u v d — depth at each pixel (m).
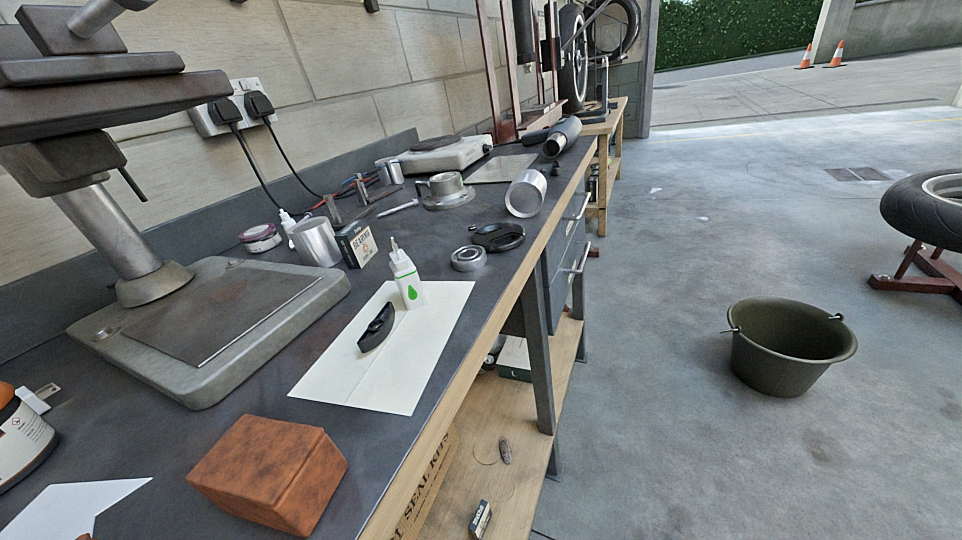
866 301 1.350
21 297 0.435
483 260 0.413
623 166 3.426
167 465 0.245
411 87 1.158
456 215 0.586
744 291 1.535
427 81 1.244
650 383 1.217
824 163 2.588
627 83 4.069
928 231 1.125
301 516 0.180
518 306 0.726
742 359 1.106
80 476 0.250
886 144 2.687
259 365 0.319
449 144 0.859
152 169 0.561
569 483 0.982
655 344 1.368
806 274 1.554
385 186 0.818
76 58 0.214
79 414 0.313
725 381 1.168
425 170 0.853
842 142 2.899
